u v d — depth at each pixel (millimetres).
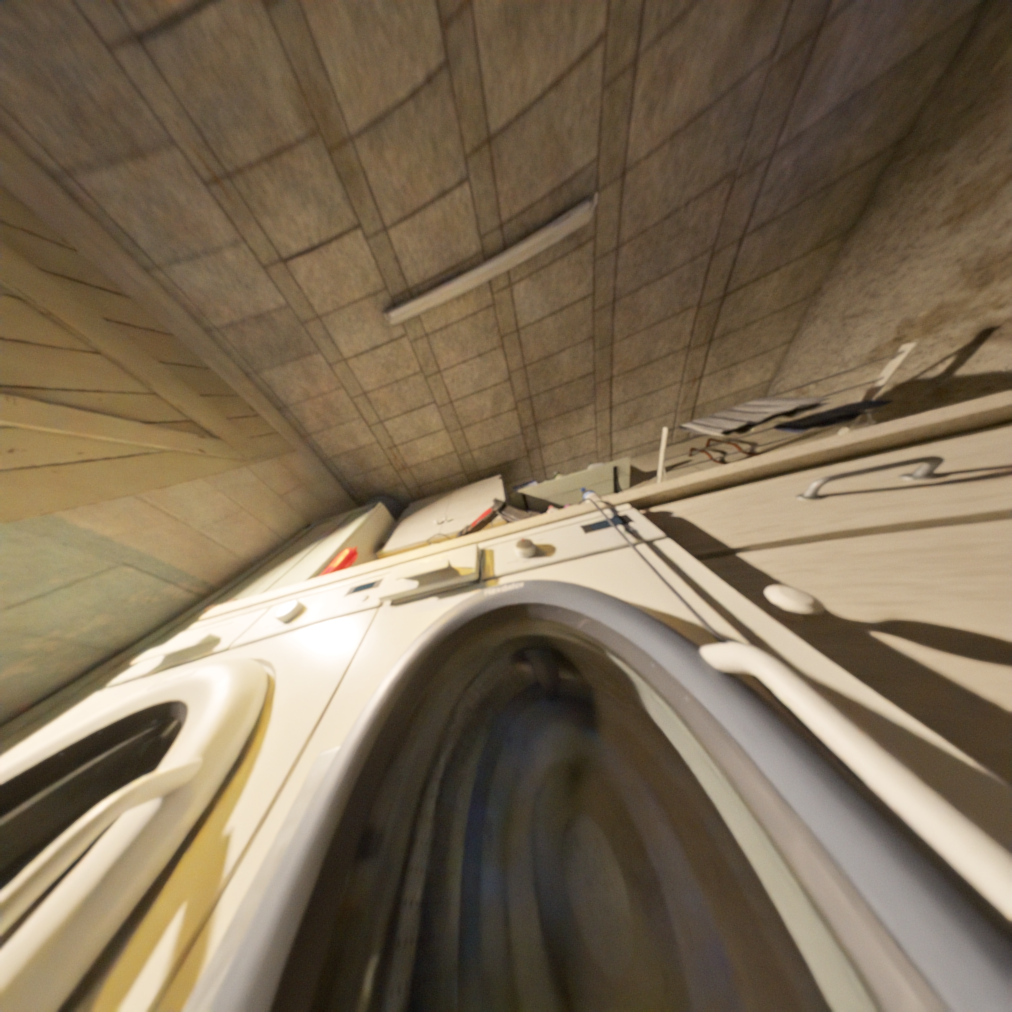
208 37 1097
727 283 1416
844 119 1230
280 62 1100
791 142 1233
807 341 1529
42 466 944
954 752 198
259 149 1178
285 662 433
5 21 1136
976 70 1178
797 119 1211
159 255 1342
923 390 1278
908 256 1269
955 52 1210
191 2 1078
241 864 257
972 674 243
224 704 354
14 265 1016
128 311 1190
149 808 286
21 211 1113
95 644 917
